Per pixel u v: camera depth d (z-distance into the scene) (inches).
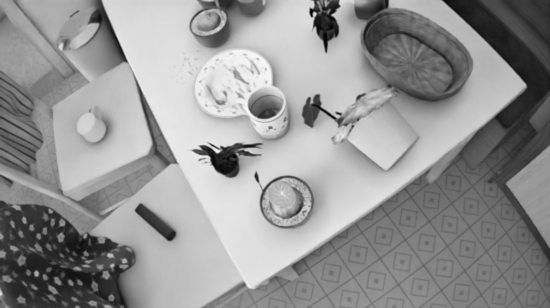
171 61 36.49
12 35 89.89
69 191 45.89
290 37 35.59
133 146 46.66
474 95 30.80
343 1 36.61
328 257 55.88
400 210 57.03
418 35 33.07
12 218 28.67
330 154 30.54
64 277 32.73
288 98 33.02
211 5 35.94
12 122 37.94
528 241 51.60
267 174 30.60
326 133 31.28
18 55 85.14
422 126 30.38
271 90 29.69
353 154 30.28
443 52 32.07
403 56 32.92
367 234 56.38
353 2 33.77
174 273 39.82
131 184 64.88
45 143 71.51
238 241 28.83
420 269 53.16
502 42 45.58
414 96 30.97
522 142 58.00
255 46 35.71
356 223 57.26
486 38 46.18
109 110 49.47
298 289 54.63
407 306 51.36
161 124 33.80
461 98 30.86
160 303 38.68
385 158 26.75
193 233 41.32
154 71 36.33
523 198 47.62
